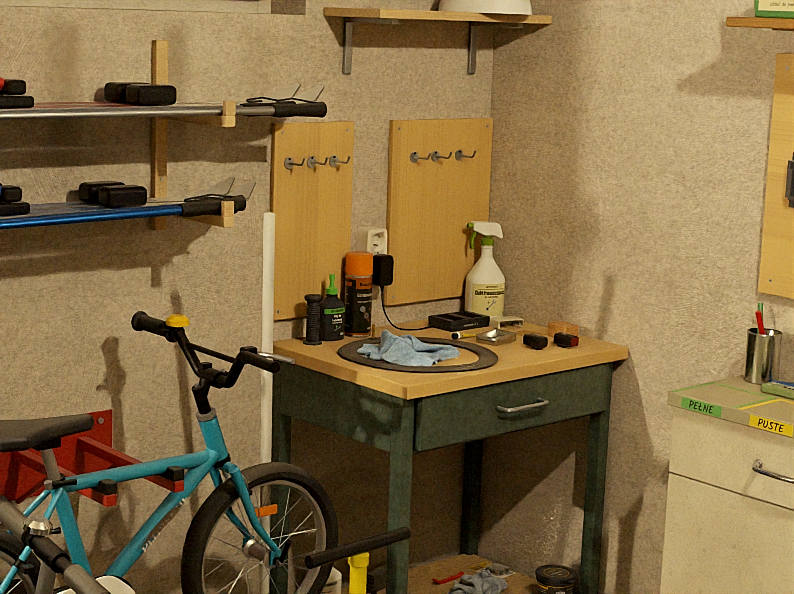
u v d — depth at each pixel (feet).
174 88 9.869
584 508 11.970
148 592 11.067
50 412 10.282
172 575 11.187
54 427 8.940
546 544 12.574
